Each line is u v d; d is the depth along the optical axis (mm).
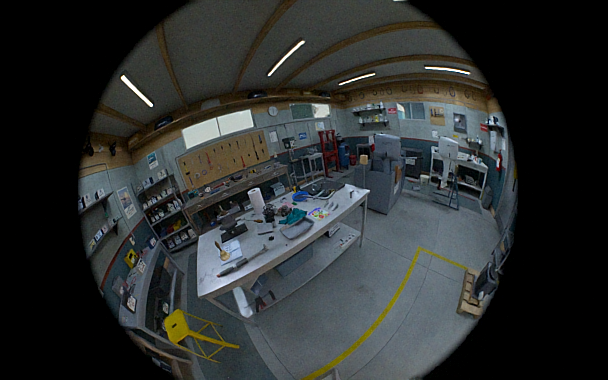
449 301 382
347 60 1638
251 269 690
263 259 754
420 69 1140
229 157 2753
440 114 1673
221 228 968
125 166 993
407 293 805
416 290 774
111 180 556
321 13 451
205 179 2545
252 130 2890
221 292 603
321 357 524
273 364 478
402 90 2301
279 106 3084
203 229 2414
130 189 1141
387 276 1097
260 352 598
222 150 2615
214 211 2659
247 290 1063
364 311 849
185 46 395
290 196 1506
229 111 2442
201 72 1071
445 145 1305
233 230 1022
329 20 569
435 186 2243
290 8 367
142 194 1579
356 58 1514
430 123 2123
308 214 1106
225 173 2792
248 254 809
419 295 704
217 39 573
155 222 1675
